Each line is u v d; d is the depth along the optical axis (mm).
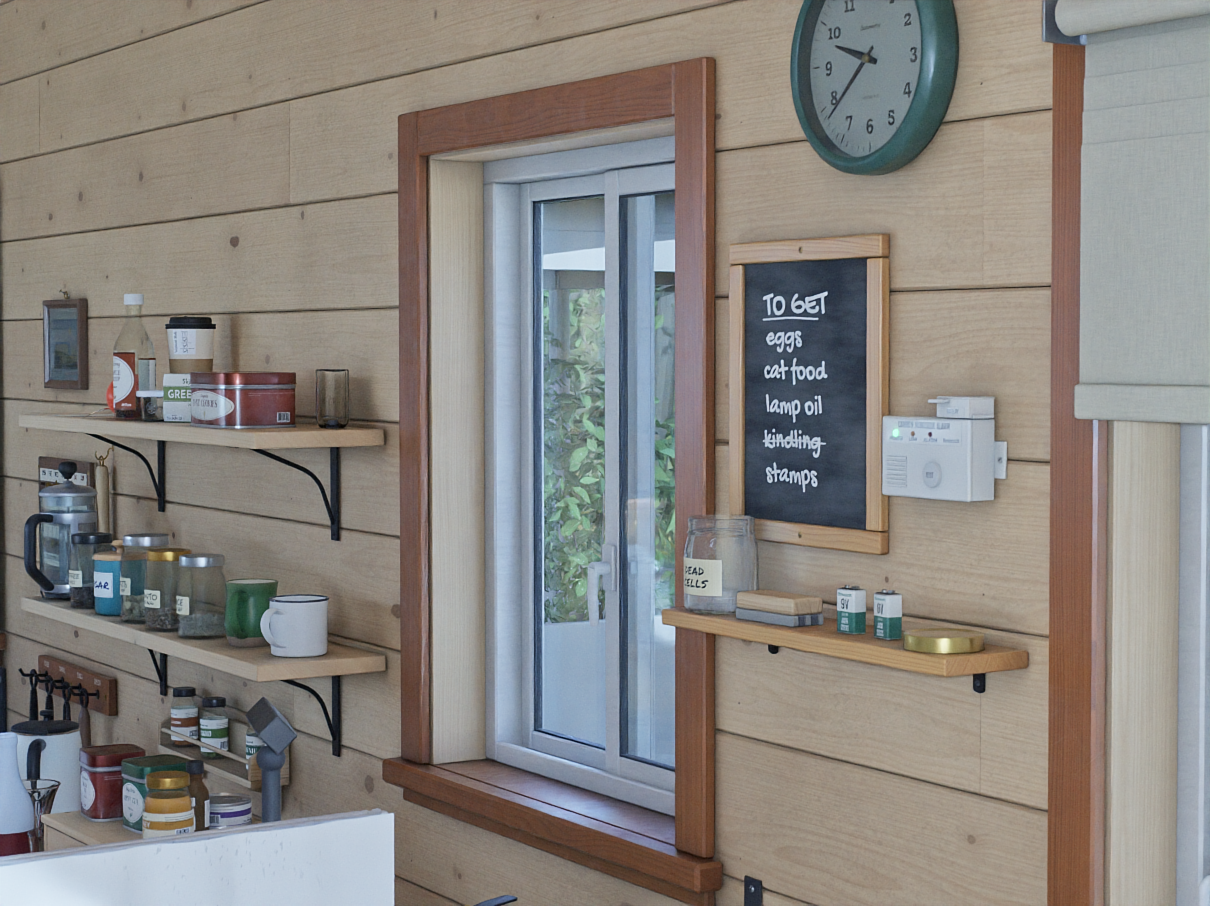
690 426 2619
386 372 3313
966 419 2188
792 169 2474
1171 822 2128
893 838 2354
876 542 2344
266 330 3673
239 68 3740
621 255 2958
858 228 2379
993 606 2216
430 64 3175
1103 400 2027
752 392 2532
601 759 3075
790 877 2507
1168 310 1967
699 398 2602
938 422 2220
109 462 4305
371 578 3370
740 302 2538
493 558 3230
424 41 3189
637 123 2723
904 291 2348
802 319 2451
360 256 3376
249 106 3712
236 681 3811
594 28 2810
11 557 4826
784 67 2481
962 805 2262
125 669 4258
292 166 3572
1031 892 2180
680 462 2638
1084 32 2022
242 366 3759
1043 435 2152
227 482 3824
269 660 3272
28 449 4712
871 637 2270
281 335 3624
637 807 2918
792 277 2464
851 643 2237
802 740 2483
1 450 4866
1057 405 2108
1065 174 2092
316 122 3493
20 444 4756
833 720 2435
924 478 2233
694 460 2614
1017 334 2179
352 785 3443
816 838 2465
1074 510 2092
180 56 3956
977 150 2220
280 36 3599
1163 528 2109
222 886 1965
